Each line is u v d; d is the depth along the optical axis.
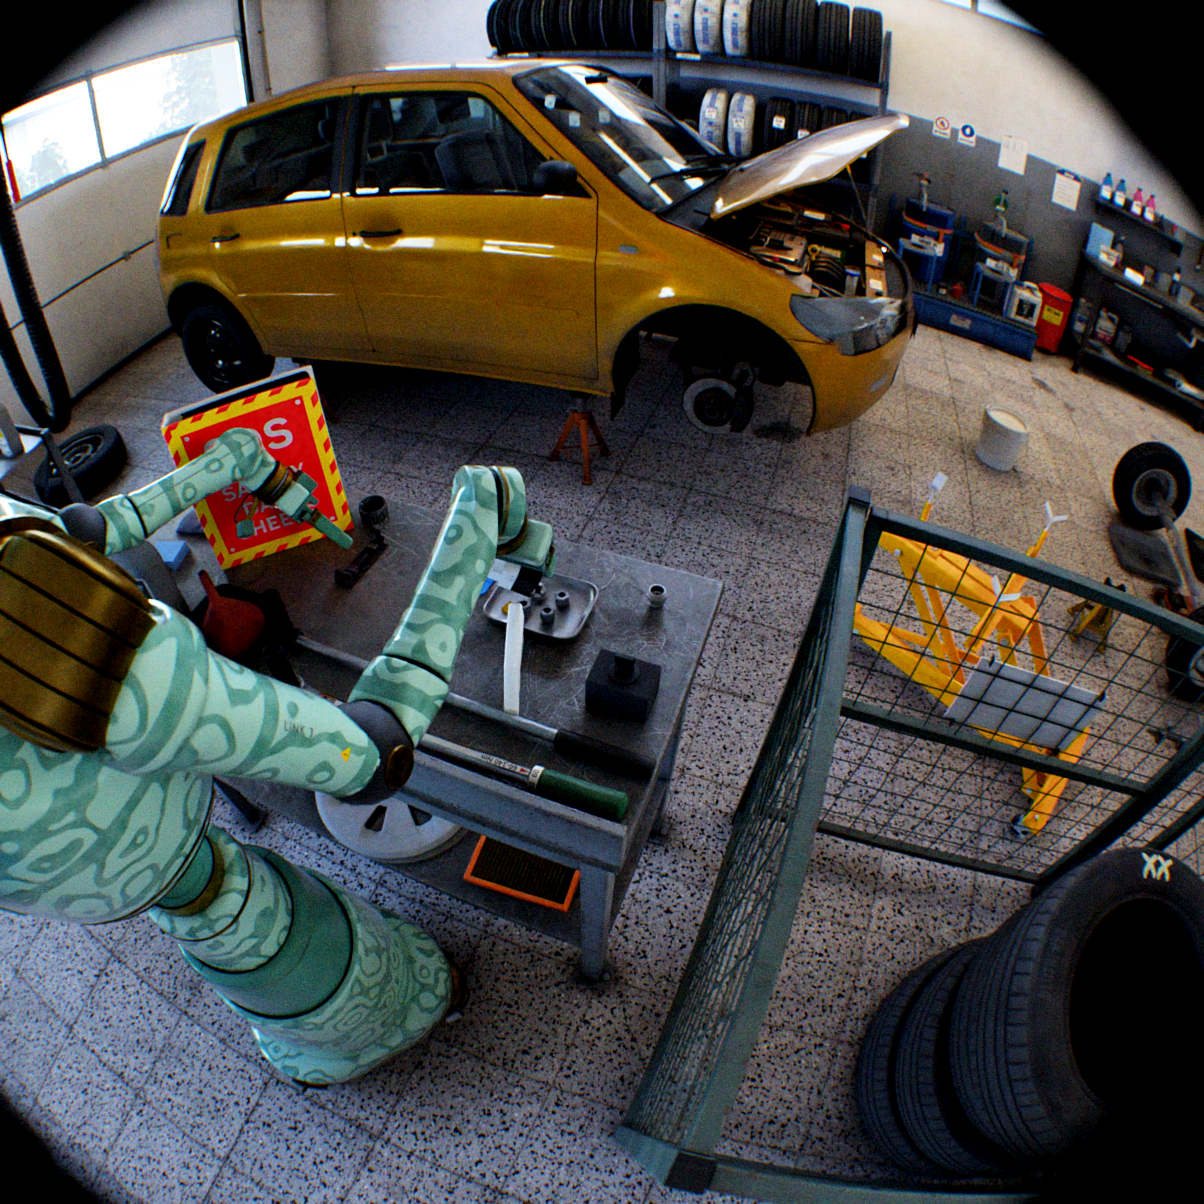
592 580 1.068
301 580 1.090
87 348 3.563
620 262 1.910
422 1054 1.292
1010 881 1.473
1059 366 3.697
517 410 3.034
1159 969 0.744
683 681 0.933
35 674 0.246
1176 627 0.752
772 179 1.676
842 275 2.255
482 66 1.768
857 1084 1.145
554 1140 1.152
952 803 1.660
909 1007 1.140
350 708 0.554
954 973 1.035
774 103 3.346
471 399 3.122
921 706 1.889
